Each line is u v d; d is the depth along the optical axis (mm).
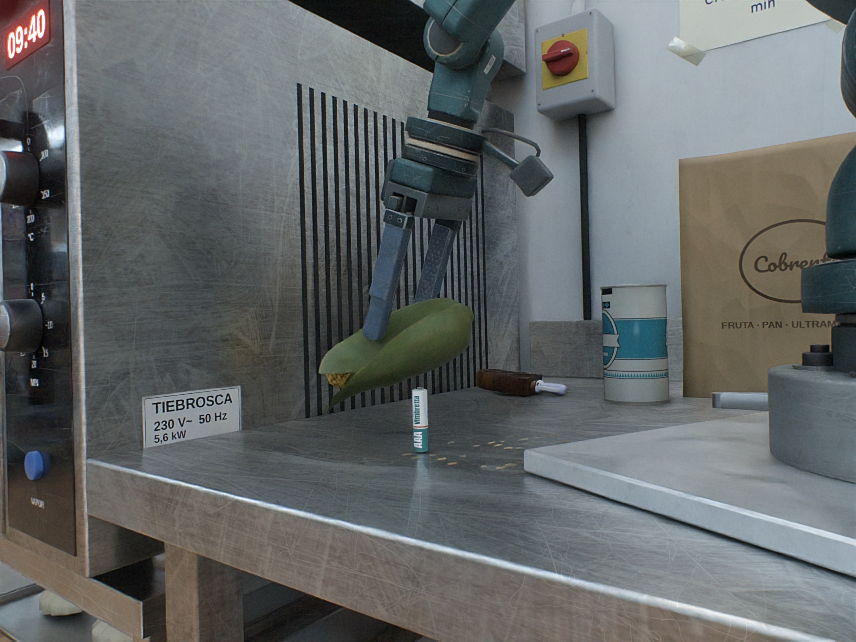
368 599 274
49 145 468
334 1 760
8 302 469
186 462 416
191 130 521
